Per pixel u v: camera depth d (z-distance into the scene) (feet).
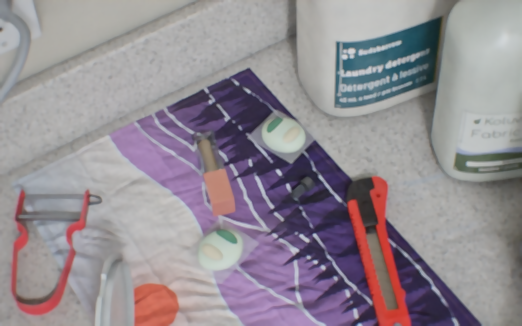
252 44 3.305
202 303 2.707
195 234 2.864
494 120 2.711
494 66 2.547
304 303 2.696
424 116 3.135
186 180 2.995
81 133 3.118
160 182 2.996
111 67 2.997
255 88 3.239
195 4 3.085
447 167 2.930
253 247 2.826
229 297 2.720
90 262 2.811
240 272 2.770
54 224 2.906
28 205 2.955
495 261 2.764
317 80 3.054
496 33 2.513
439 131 2.909
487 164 2.865
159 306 2.705
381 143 3.068
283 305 2.693
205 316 2.680
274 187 2.964
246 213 2.906
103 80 3.015
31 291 2.757
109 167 3.040
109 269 2.390
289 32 3.374
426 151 3.039
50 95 2.927
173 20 3.040
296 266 2.775
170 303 2.713
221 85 3.253
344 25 2.813
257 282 2.745
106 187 2.989
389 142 3.069
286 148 3.000
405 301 2.686
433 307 2.668
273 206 2.916
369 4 2.759
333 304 2.688
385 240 2.774
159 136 3.117
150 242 2.848
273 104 3.189
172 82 3.204
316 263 2.778
